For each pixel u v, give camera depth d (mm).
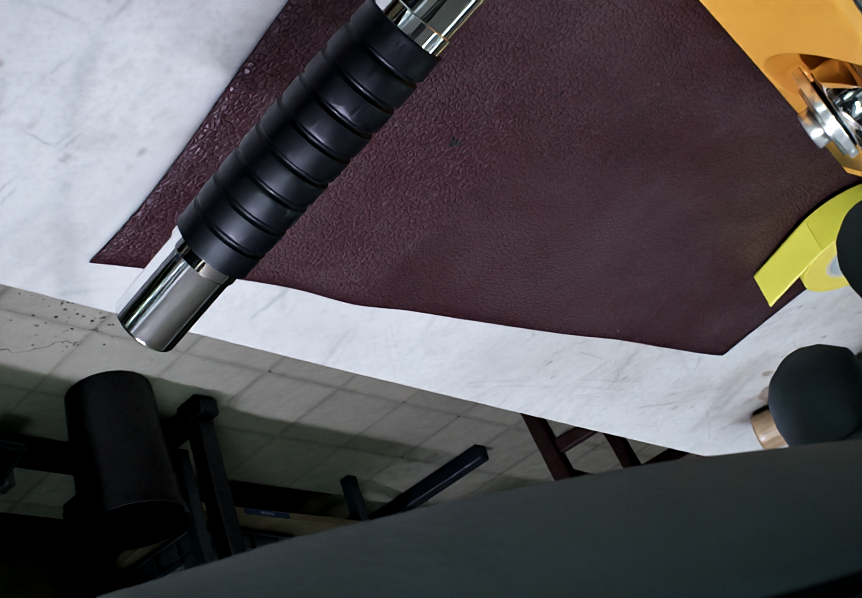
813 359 168
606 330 578
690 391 685
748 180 499
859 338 707
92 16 314
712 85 433
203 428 2174
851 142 309
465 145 416
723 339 634
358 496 2713
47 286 408
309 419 2437
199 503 2311
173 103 354
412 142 406
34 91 330
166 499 1918
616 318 570
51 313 1844
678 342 618
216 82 352
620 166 460
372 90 276
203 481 2129
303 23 342
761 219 534
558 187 458
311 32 346
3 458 1919
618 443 2548
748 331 637
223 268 295
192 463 2437
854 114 303
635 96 424
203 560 2230
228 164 290
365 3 277
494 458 2937
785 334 661
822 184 525
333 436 2540
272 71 354
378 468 2760
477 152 422
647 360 627
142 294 301
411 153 411
